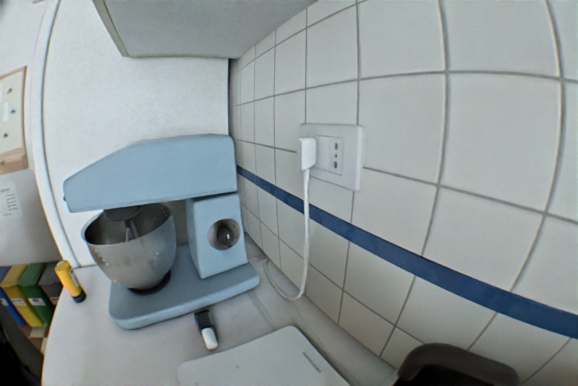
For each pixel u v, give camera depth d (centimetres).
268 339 25.7
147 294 27.7
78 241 30.0
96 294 24.4
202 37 32.9
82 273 27.7
